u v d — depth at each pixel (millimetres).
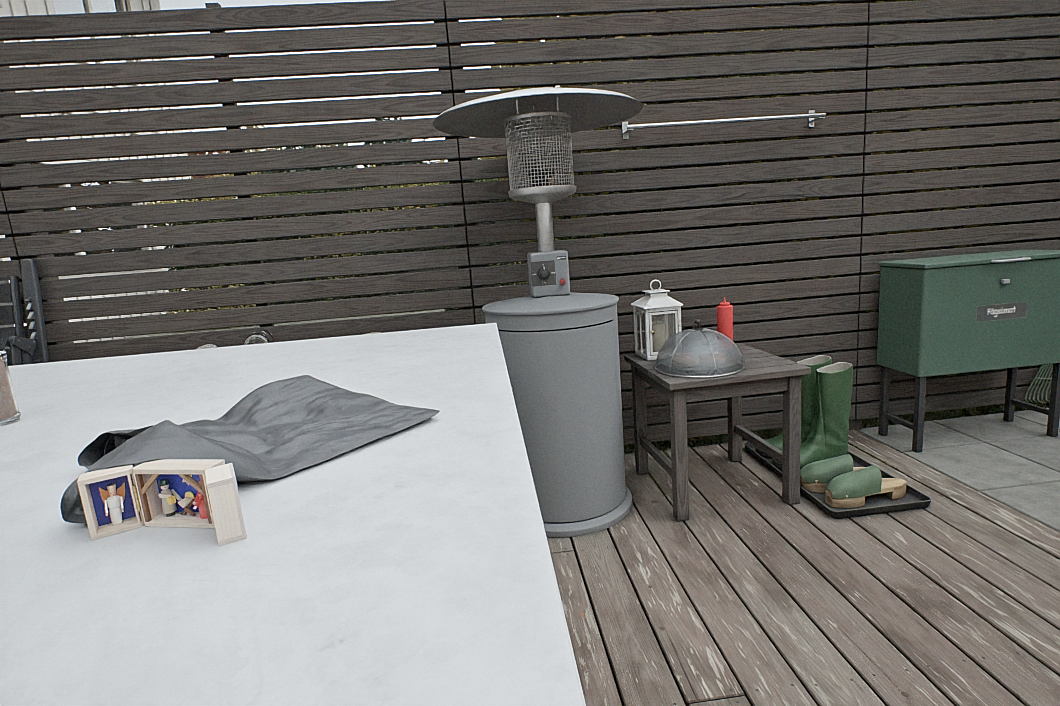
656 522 1839
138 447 490
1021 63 2249
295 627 327
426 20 2021
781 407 2417
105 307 2084
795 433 1839
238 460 522
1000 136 2295
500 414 693
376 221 2122
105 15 1916
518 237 2182
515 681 275
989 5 2196
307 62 2003
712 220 2243
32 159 1974
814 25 2150
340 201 2097
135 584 384
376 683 281
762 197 2246
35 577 403
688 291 2286
